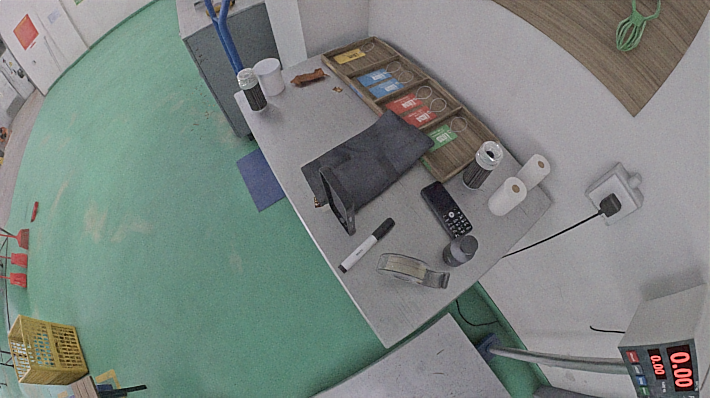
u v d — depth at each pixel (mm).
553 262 619
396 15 665
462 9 468
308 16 665
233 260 1281
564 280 596
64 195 1488
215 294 1197
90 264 1217
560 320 667
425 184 539
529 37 375
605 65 258
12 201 1487
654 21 128
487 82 546
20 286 974
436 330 1006
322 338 1115
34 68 2076
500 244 478
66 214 1396
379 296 445
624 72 231
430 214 510
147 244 1308
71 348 808
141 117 1821
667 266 250
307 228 504
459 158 560
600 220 417
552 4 278
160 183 1500
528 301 816
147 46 2520
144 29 2909
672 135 191
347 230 496
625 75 232
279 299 1197
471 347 960
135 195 1464
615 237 386
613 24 201
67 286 1110
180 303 1162
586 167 407
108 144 1715
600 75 278
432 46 631
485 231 491
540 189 529
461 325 1120
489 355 971
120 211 1409
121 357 958
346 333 1126
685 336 105
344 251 482
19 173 1735
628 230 346
